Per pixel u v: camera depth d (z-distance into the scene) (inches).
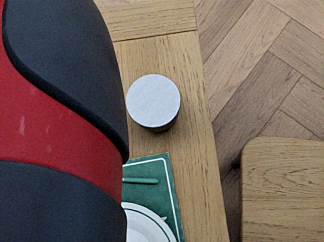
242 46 64.21
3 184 6.67
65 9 9.07
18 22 8.46
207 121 32.91
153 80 29.44
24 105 7.54
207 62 64.16
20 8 8.73
